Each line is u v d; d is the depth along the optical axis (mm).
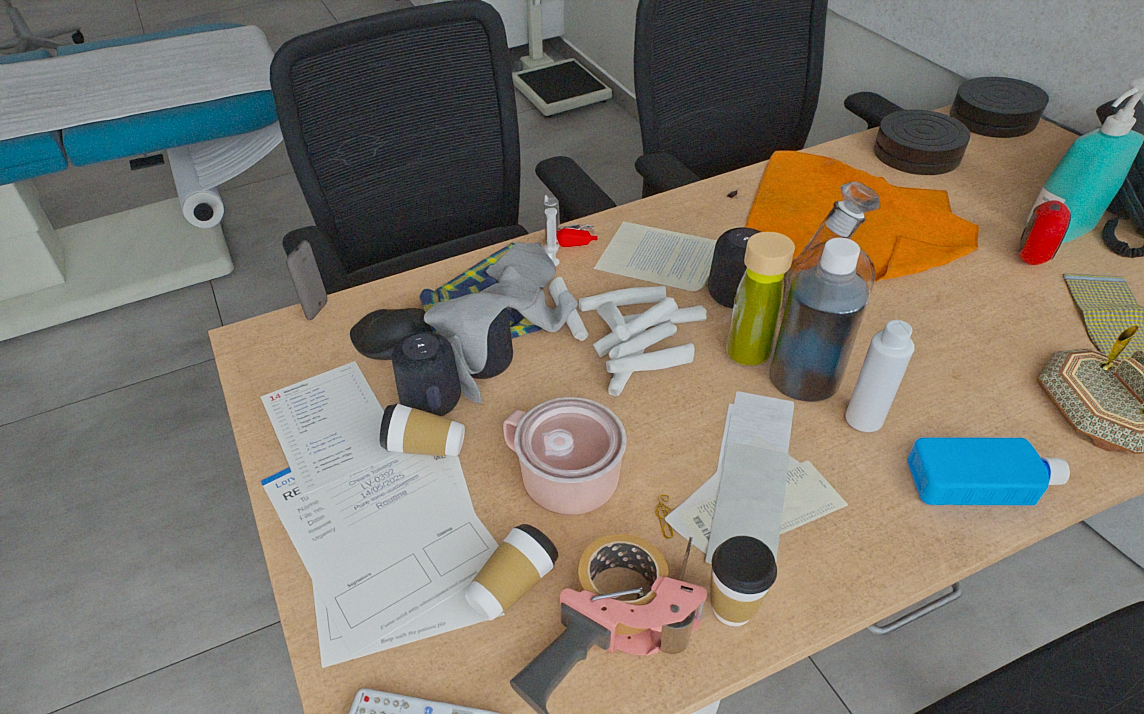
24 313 2437
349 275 1847
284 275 2618
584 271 1349
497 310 1117
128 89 2222
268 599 1786
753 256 1042
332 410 1152
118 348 2409
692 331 1230
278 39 3970
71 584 1840
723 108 1913
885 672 1596
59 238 2713
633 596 922
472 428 1115
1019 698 1078
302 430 1127
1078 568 1732
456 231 1926
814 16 1855
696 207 1461
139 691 1651
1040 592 1698
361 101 1675
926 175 1492
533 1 3300
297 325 1290
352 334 1260
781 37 1878
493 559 904
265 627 1740
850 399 1067
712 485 1024
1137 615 1164
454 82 1725
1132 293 1230
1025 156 1519
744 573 818
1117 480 998
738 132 1969
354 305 1318
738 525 979
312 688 866
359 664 883
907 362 980
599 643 855
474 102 1759
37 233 2404
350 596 940
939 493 965
